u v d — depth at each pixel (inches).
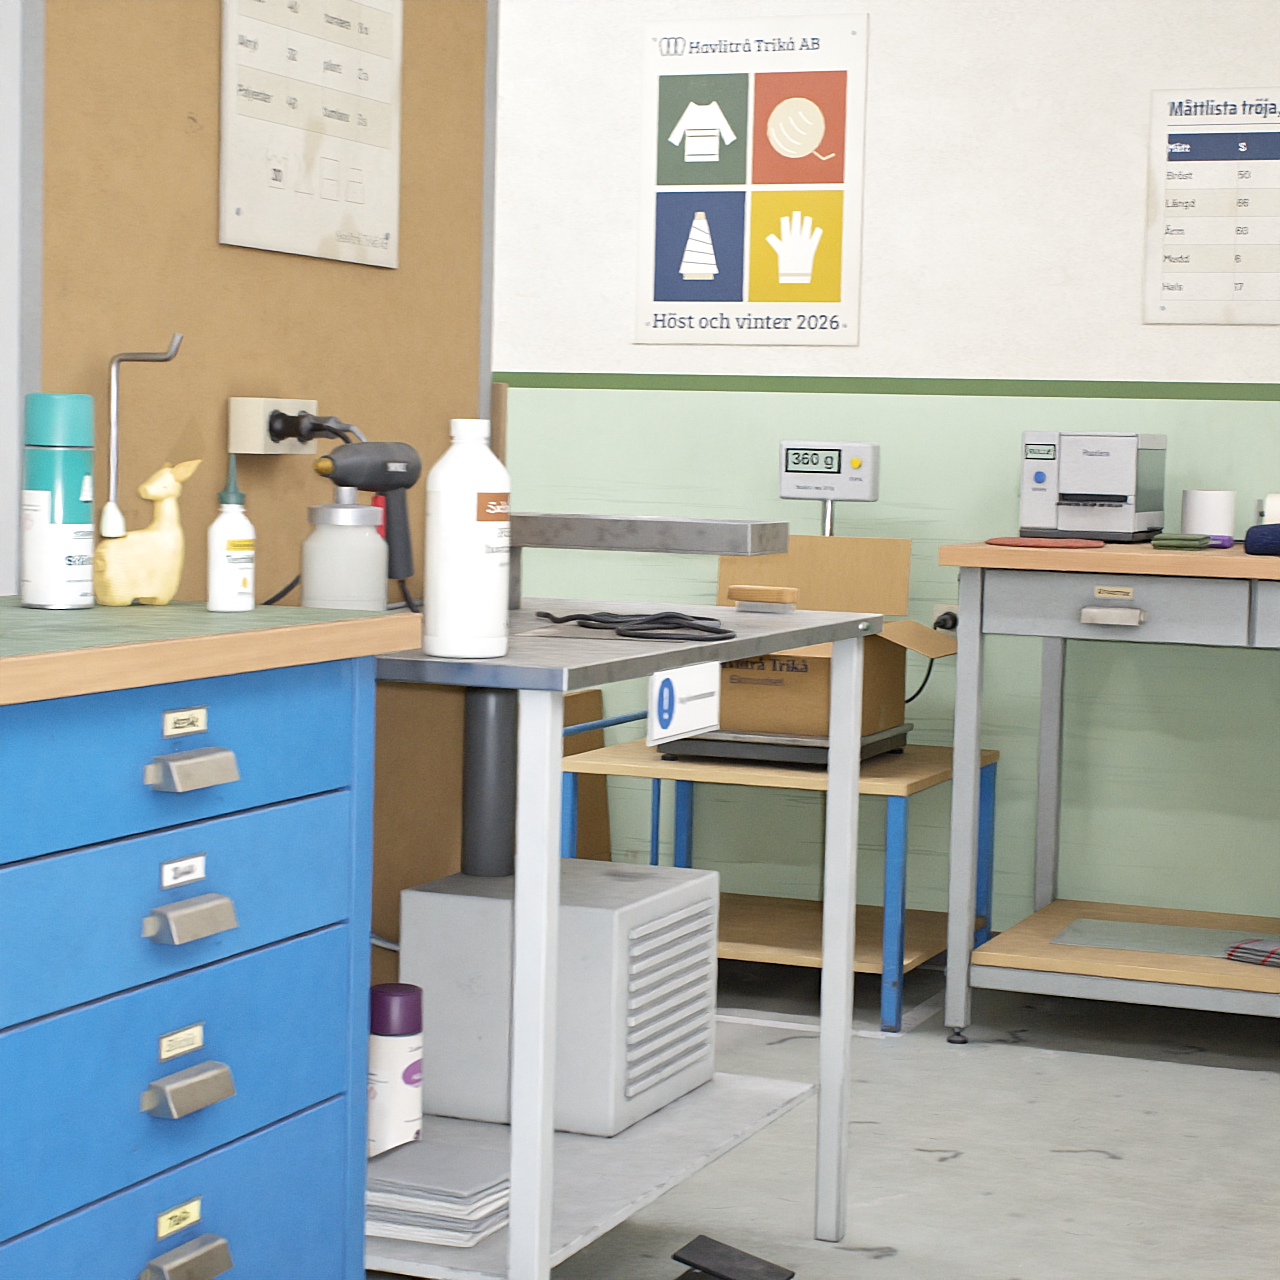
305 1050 103.06
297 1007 102.31
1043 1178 161.02
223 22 125.50
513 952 135.46
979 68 220.69
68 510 103.47
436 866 150.67
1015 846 223.33
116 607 105.71
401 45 142.01
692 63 229.53
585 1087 134.44
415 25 143.34
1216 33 213.56
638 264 232.38
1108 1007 210.91
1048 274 219.59
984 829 221.96
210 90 124.99
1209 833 217.38
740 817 232.08
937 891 226.01
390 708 144.62
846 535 227.13
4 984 84.92
